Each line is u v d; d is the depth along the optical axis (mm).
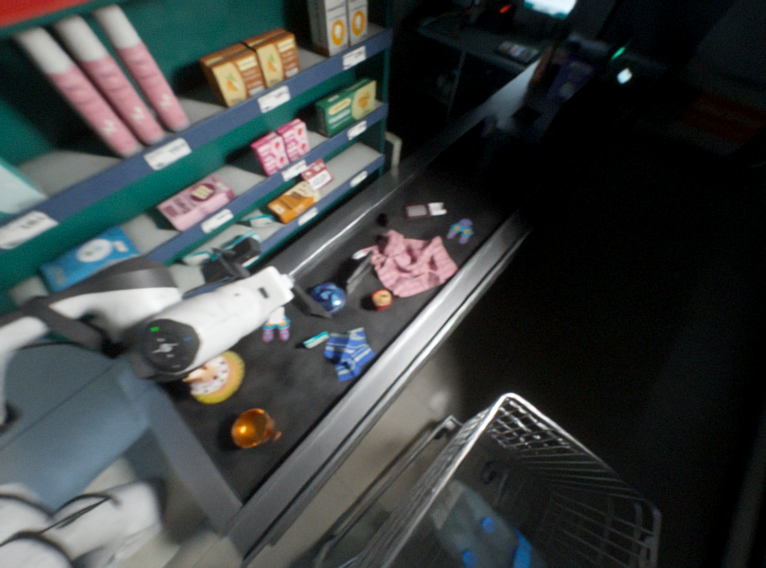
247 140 774
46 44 364
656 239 2148
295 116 839
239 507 662
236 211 725
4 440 1500
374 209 1121
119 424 1539
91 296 341
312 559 1286
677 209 2292
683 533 1336
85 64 402
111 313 351
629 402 1605
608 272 2009
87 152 509
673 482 1429
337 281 982
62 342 340
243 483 709
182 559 1283
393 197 1169
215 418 778
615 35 3200
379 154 1082
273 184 759
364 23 679
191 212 650
